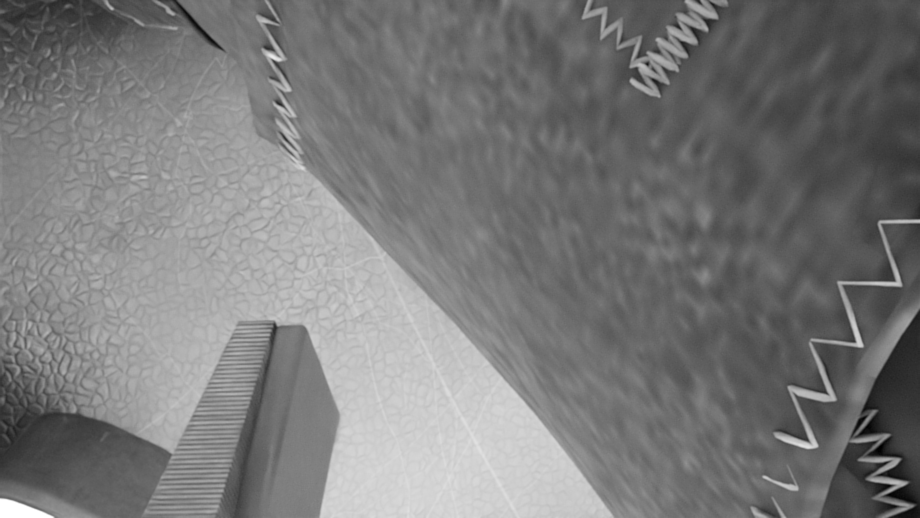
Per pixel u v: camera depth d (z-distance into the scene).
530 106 0.159
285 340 0.128
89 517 0.314
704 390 0.154
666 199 0.149
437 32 0.165
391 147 0.180
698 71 0.146
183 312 0.362
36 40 0.343
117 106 0.351
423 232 0.186
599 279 0.160
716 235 0.146
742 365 0.149
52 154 0.347
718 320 0.149
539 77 0.157
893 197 0.137
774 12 0.143
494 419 0.393
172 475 0.120
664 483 0.169
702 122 0.146
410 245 0.194
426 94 0.169
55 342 0.352
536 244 0.166
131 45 0.350
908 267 0.137
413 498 0.388
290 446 0.124
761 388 0.148
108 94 0.350
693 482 0.164
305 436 0.127
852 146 0.139
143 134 0.354
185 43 0.354
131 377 0.359
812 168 0.140
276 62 0.194
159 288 0.359
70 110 0.347
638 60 0.149
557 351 0.173
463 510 0.393
